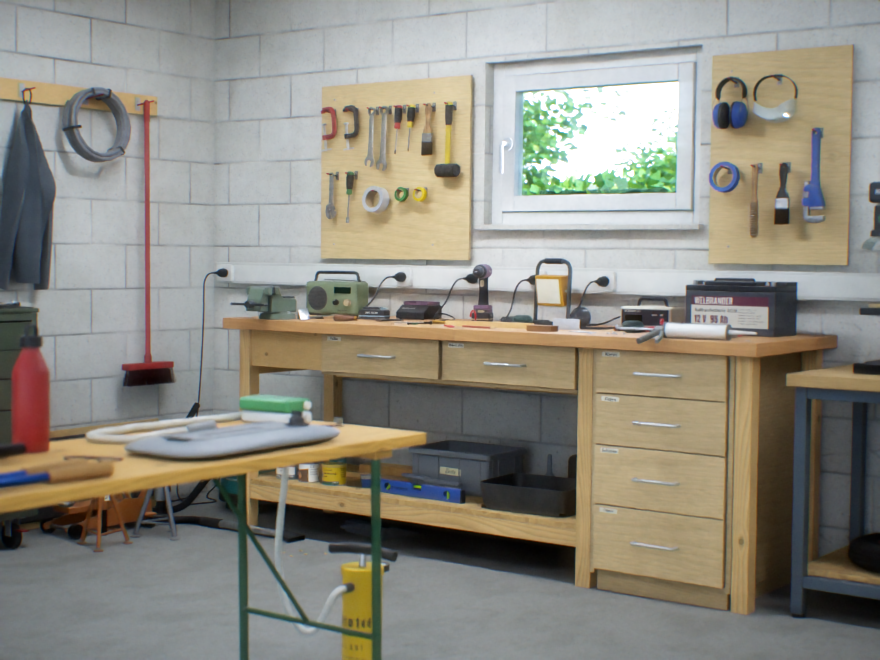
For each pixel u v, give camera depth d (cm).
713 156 544.0
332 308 637.0
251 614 470.5
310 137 667.8
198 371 702.1
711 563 481.5
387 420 646.2
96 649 427.1
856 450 512.3
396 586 512.4
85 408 647.2
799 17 525.9
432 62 624.9
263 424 320.1
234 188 697.8
